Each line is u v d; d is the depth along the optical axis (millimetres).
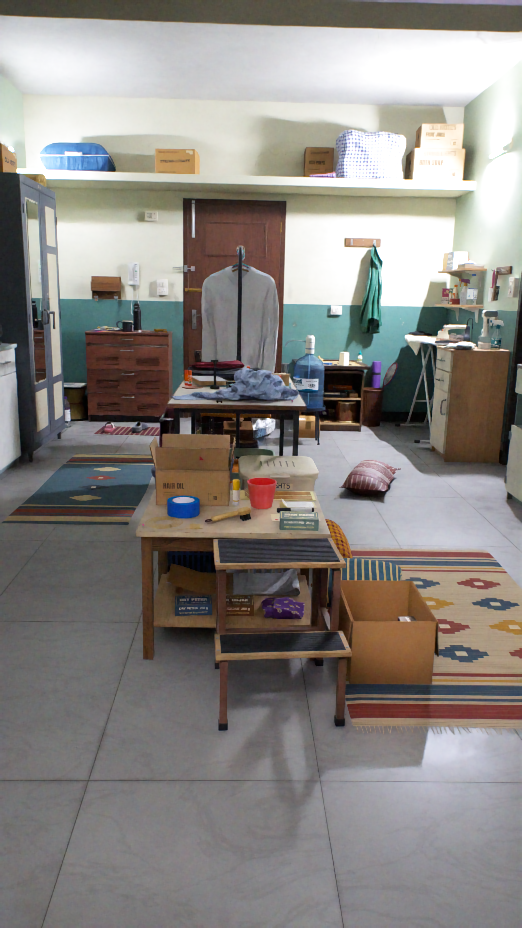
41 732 2025
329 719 2115
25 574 3140
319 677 2345
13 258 4839
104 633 2614
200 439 2754
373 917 1450
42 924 1419
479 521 4030
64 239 6759
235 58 5349
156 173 6128
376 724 2094
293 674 2360
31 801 1754
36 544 3511
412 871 1567
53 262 5571
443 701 2217
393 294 6942
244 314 4534
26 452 5485
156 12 3070
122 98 6489
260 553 2161
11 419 4892
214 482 2582
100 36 4962
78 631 2626
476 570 3291
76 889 1502
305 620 2464
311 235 6798
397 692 2261
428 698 2231
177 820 1700
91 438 6059
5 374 4755
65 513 3995
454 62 5342
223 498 2597
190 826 1682
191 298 6908
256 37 4906
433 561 3390
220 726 2044
